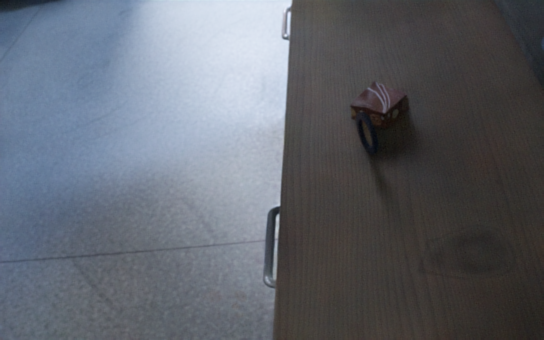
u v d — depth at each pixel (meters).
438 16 1.104
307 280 0.683
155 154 2.549
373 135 0.800
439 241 0.696
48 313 1.963
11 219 2.365
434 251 0.686
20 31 3.798
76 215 2.325
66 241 2.220
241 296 1.908
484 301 0.623
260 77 2.889
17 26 3.873
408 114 0.889
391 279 0.666
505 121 0.843
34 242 2.241
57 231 2.270
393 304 0.640
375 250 0.701
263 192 2.266
